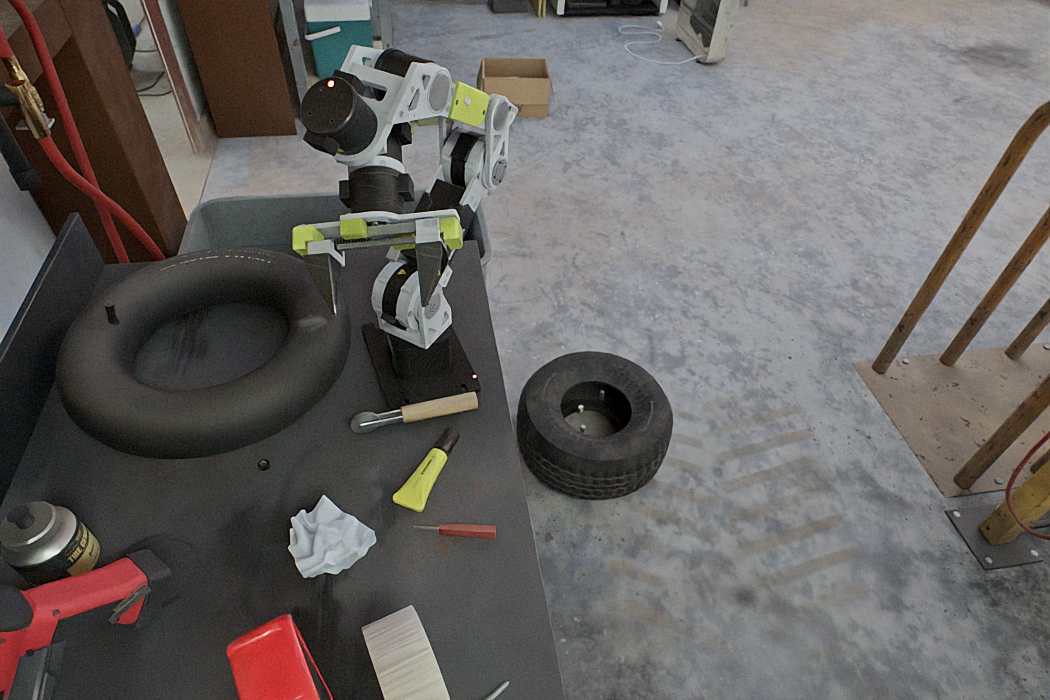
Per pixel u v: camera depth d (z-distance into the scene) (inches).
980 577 68.12
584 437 69.77
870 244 108.47
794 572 67.60
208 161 117.28
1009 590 67.26
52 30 39.94
